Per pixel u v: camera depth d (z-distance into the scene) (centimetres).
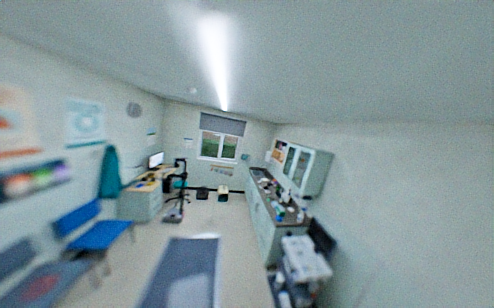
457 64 33.7
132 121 203.1
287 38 39.3
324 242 124.0
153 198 214.6
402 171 92.2
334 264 130.9
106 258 152.6
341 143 148.0
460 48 29.1
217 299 86.6
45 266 104.1
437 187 75.0
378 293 92.8
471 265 60.1
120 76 142.3
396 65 39.9
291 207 211.9
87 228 152.0
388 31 29.5
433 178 77.1
